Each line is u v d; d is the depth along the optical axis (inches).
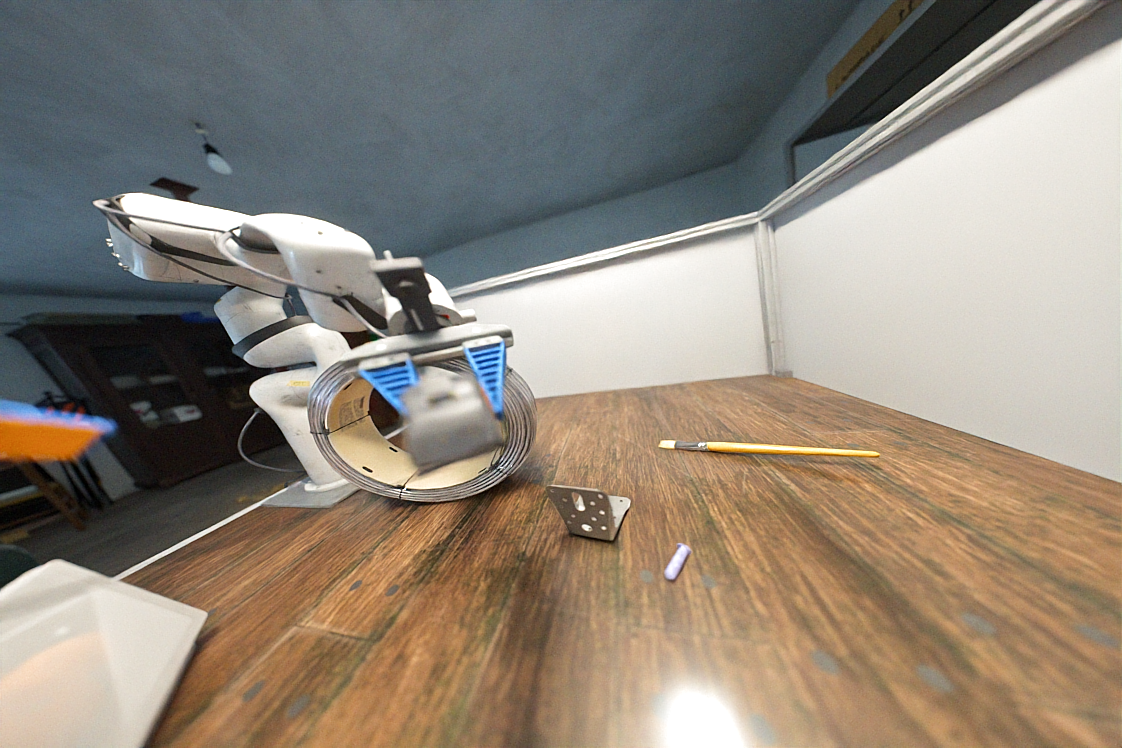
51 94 34.28
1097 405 9.68
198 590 12.36
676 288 29.03
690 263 27.99
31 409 82.76
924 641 6.47
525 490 15.67
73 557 59.13
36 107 35.43
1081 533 8.20
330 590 11.05
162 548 56.41
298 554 13.61
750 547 9.66
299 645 9.03
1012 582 7.30
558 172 70.79
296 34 32.47
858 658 6.38
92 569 53.37
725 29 40.76
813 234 20.36
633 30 38.45
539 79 43.50
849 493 11.28
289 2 29.58
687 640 7.30
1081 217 9.10
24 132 38.21
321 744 6.54
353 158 53.87
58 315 81.69
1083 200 8.99
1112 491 9.35
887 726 5.36
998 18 24.88
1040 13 8.33
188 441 99.54
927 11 22.94
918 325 14.78
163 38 30.93
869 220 16.03
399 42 35.08
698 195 86.75
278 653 8.89
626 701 6.35
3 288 79.59
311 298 10.32
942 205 12.58
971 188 11.51
